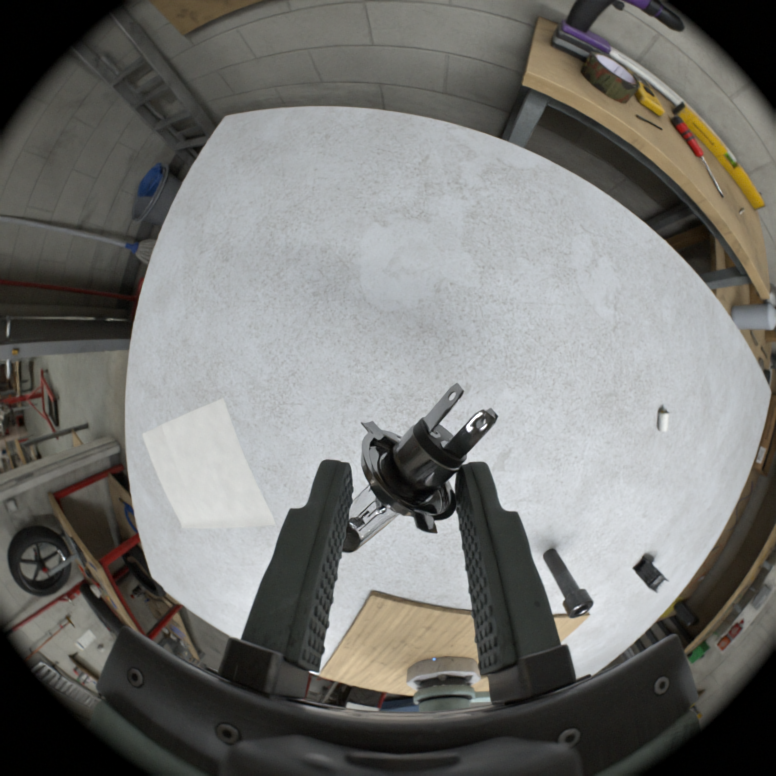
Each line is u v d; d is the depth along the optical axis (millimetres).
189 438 371
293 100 711
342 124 295
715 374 280
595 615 359
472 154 289
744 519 535
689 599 662
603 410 315
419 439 85
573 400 318
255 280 333
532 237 298
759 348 369
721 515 302
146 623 1336
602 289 296
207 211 326
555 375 316
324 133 299
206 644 1676
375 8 221
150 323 357
